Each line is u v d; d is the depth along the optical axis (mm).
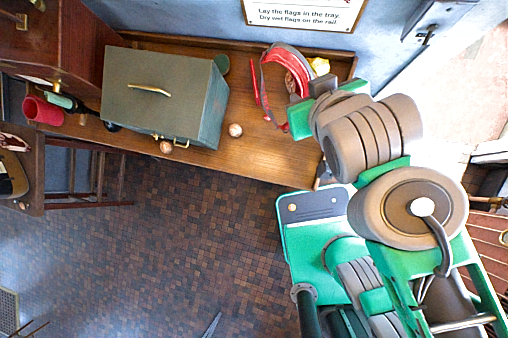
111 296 2270
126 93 595
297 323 1791
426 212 161
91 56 601
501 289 944
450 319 188
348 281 470
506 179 1191
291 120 316
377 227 182
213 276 1909
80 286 2359
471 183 1321
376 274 452
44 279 2487
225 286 1898
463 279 1129
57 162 1599
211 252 1869
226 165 737
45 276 2473
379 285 445
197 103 550
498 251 998
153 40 708
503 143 1127
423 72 572
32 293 2591
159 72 560
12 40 551
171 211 1892
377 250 206
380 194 181
